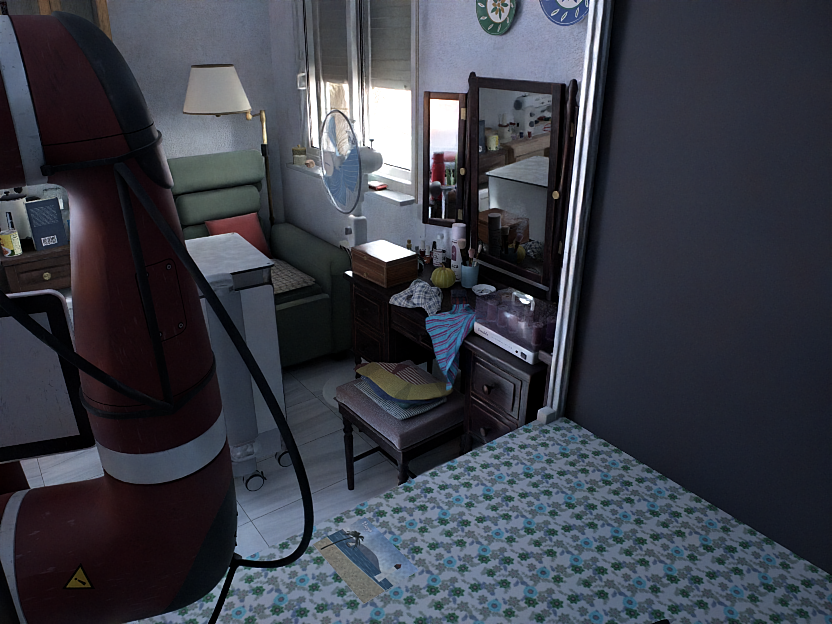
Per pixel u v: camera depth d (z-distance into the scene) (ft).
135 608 1.692
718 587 2.978
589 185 3.653
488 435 6.239
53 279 8.900
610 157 3.525
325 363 10.669
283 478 7.881
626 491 3.644
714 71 2.908
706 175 3.079
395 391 6.538
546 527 3.378
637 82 3.261
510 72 6.692
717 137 2.982
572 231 3.794
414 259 7.426
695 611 2.852
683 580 3.024
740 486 3.347
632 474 3.787
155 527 1.632
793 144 2.701
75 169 1.199
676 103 3.112
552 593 2.966
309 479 7.867
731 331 3.178
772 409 3.091
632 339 3.720
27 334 1.664
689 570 3.082
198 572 1.738
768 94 2.733
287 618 2.834
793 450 3.047
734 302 3.125
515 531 3.352
